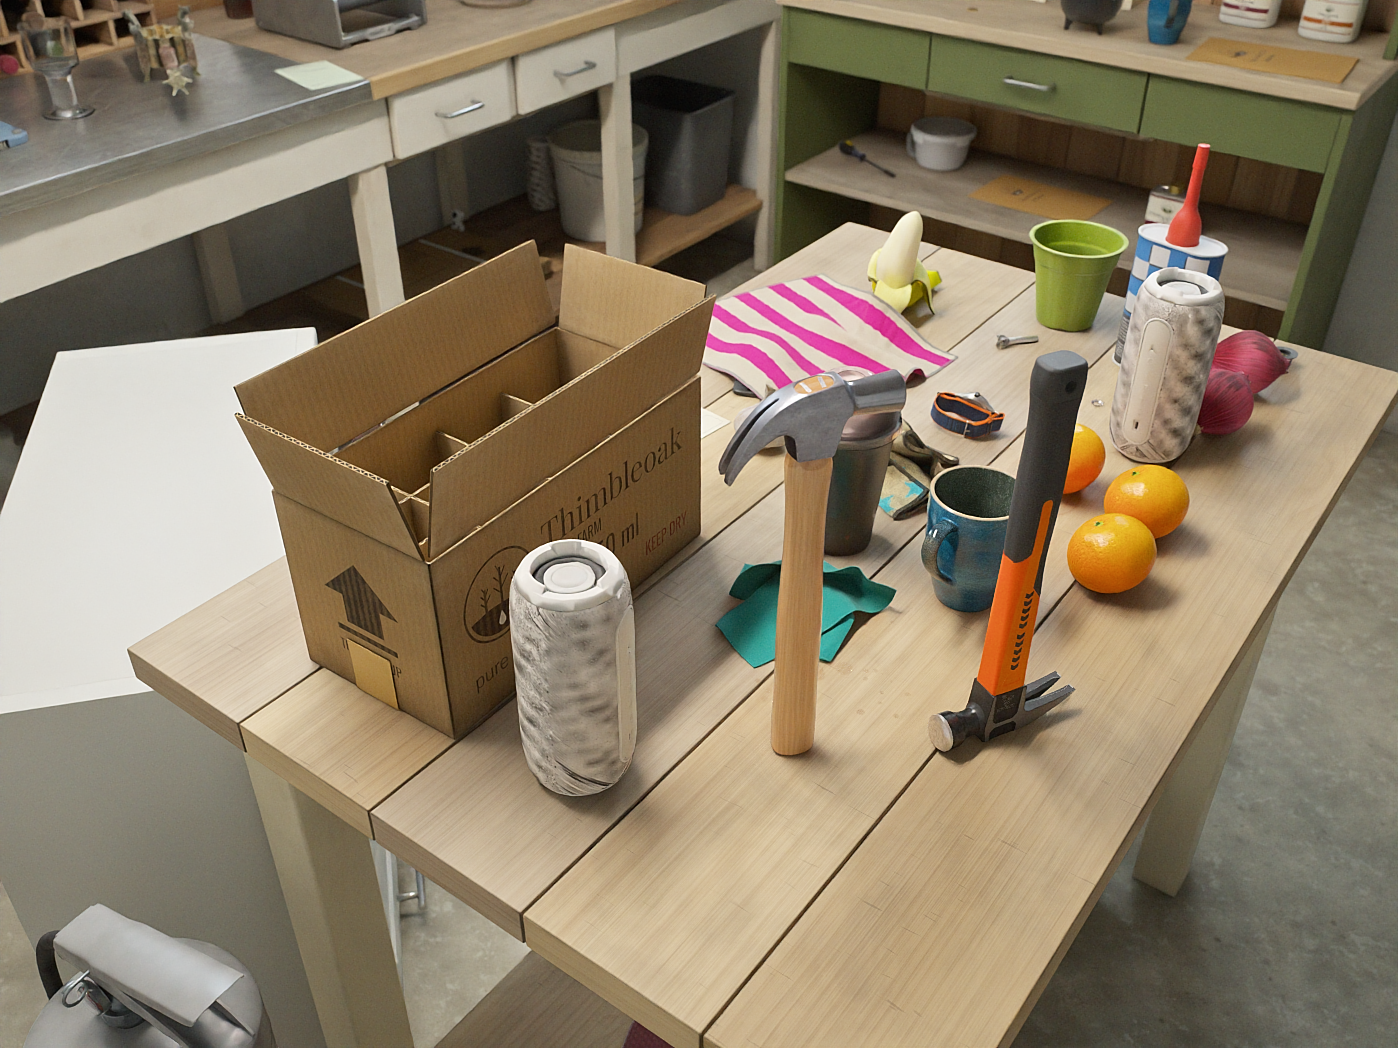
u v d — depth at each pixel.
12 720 1.225
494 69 2.653
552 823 0.959
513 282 1.179
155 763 1.295
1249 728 2.292
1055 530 1.270
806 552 0.903
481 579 0.983
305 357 1.010
